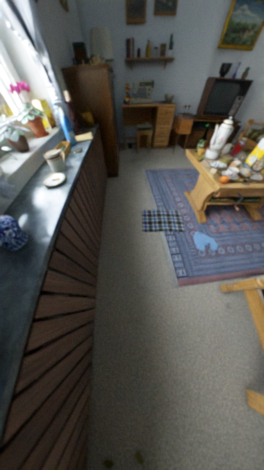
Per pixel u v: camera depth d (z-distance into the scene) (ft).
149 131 6.595
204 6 3.970
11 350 0.701
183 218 4.382
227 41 4.706
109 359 2.308
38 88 2.379
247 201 3.943
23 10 1.474
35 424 0.774
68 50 3.254
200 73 5.736
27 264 1.047
